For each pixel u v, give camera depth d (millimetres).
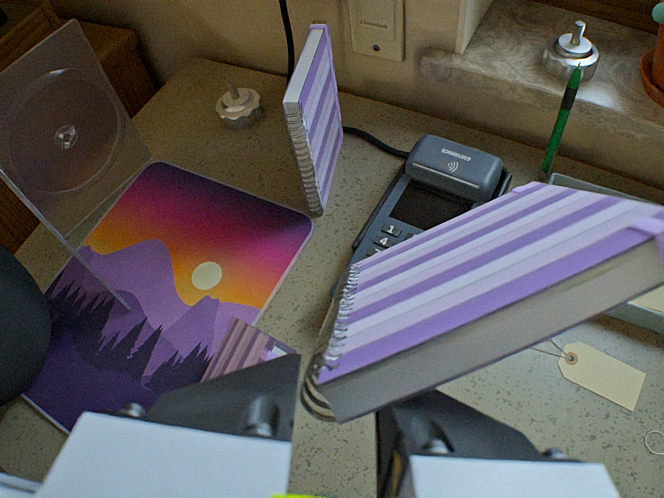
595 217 147
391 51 512
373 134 537
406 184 451
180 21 639
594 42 472
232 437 94
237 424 102
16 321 354
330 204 493
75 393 415
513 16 507
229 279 458
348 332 159
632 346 380
